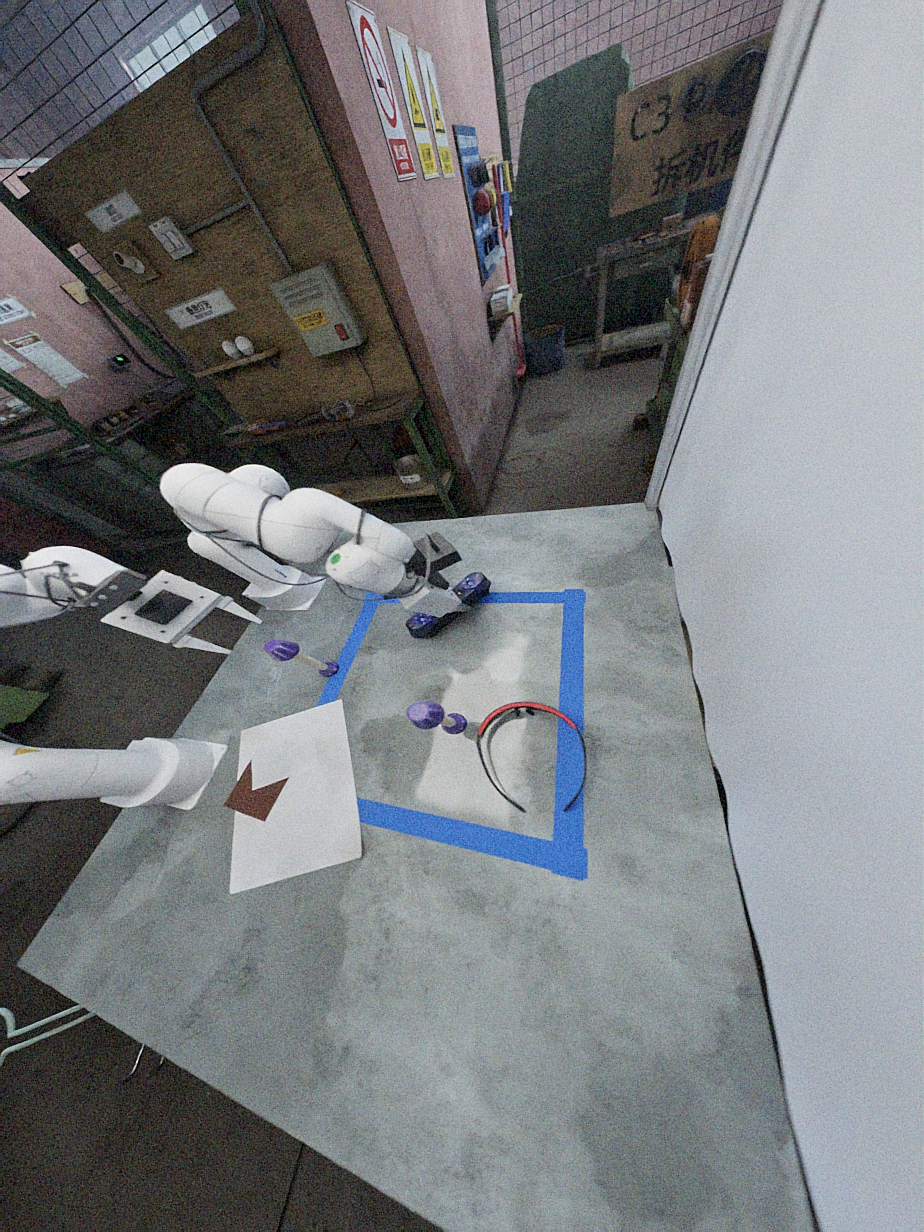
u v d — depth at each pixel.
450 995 0.362
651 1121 0.288
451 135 1.487
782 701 0.292
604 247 2.524
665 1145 0.279
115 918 0.493
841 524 0.234
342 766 0.549
